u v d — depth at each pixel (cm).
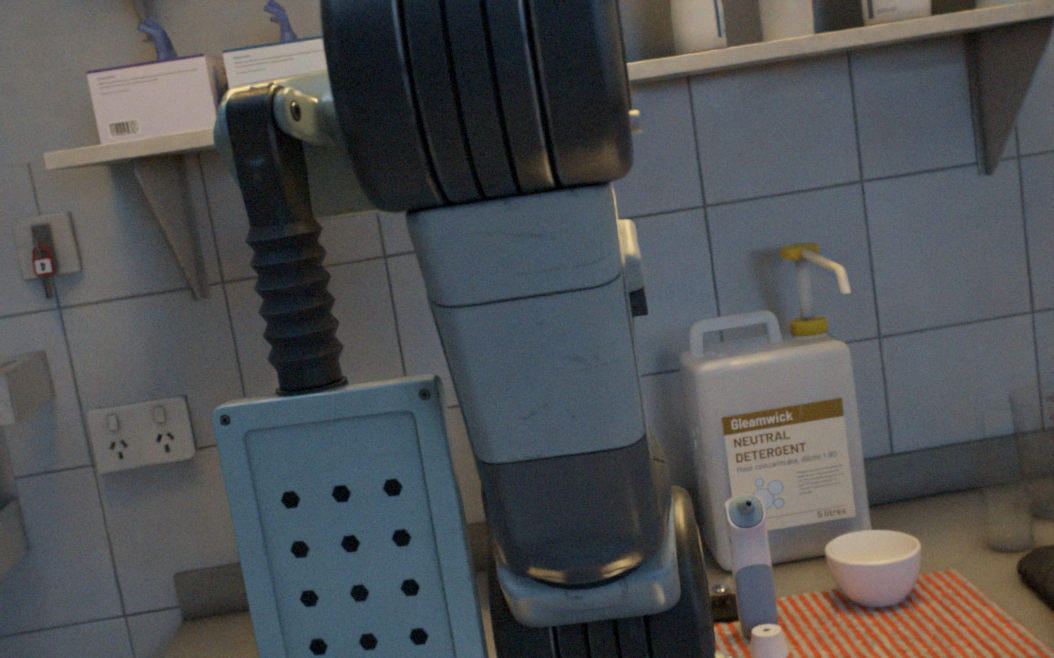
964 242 158.0
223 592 157.2
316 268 57.9
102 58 148.5
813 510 143.6
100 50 148.4
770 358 141.6
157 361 154.2
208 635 151.1
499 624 64.1
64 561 157.3
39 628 158.3
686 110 153.5
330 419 57.6
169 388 154.8
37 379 148.6
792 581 140.1
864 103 154.6
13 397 140.1
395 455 57.8
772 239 156.5
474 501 159.2
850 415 142.7
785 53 129.1
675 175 154.6
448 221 43.2
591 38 37.9
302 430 58.1
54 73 148.5
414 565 58.7
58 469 155.5
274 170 56.4
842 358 141.7
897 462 159.8
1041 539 141.0
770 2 136.9
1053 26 133.9
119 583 158.1
